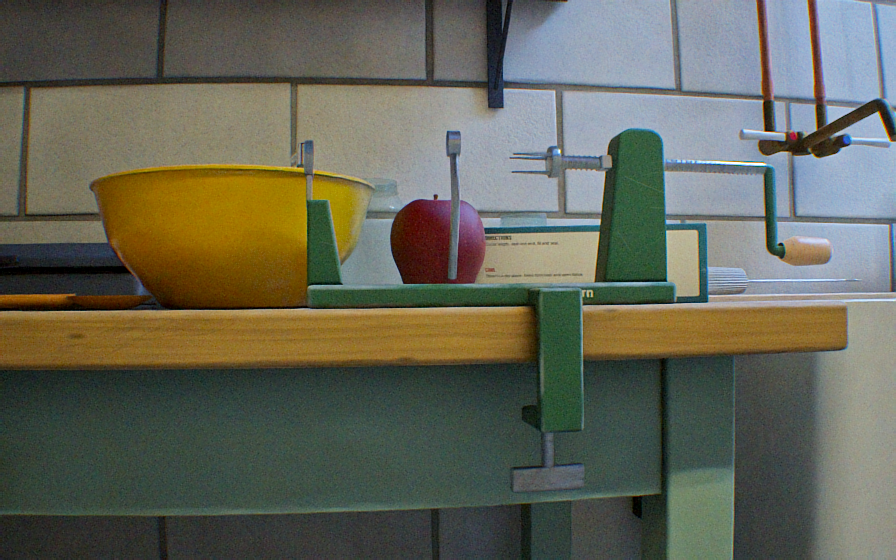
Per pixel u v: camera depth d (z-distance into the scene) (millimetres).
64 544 1094
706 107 1273
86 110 1119
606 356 545
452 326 527
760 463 789
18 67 1103
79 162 1115
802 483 710
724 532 623
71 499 554
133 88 1131
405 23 1199
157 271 612
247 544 1138
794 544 721
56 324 486
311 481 583
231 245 591
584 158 583
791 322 567
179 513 566
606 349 544
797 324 568
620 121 1248
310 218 543
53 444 553
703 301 688
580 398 521
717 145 1274
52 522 1093
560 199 1234
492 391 606
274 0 1168
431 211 640
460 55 1210
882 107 1013
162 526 1123
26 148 1107
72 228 1112
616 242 574
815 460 691
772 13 1301
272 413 580
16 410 549
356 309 522
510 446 607
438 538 1186
